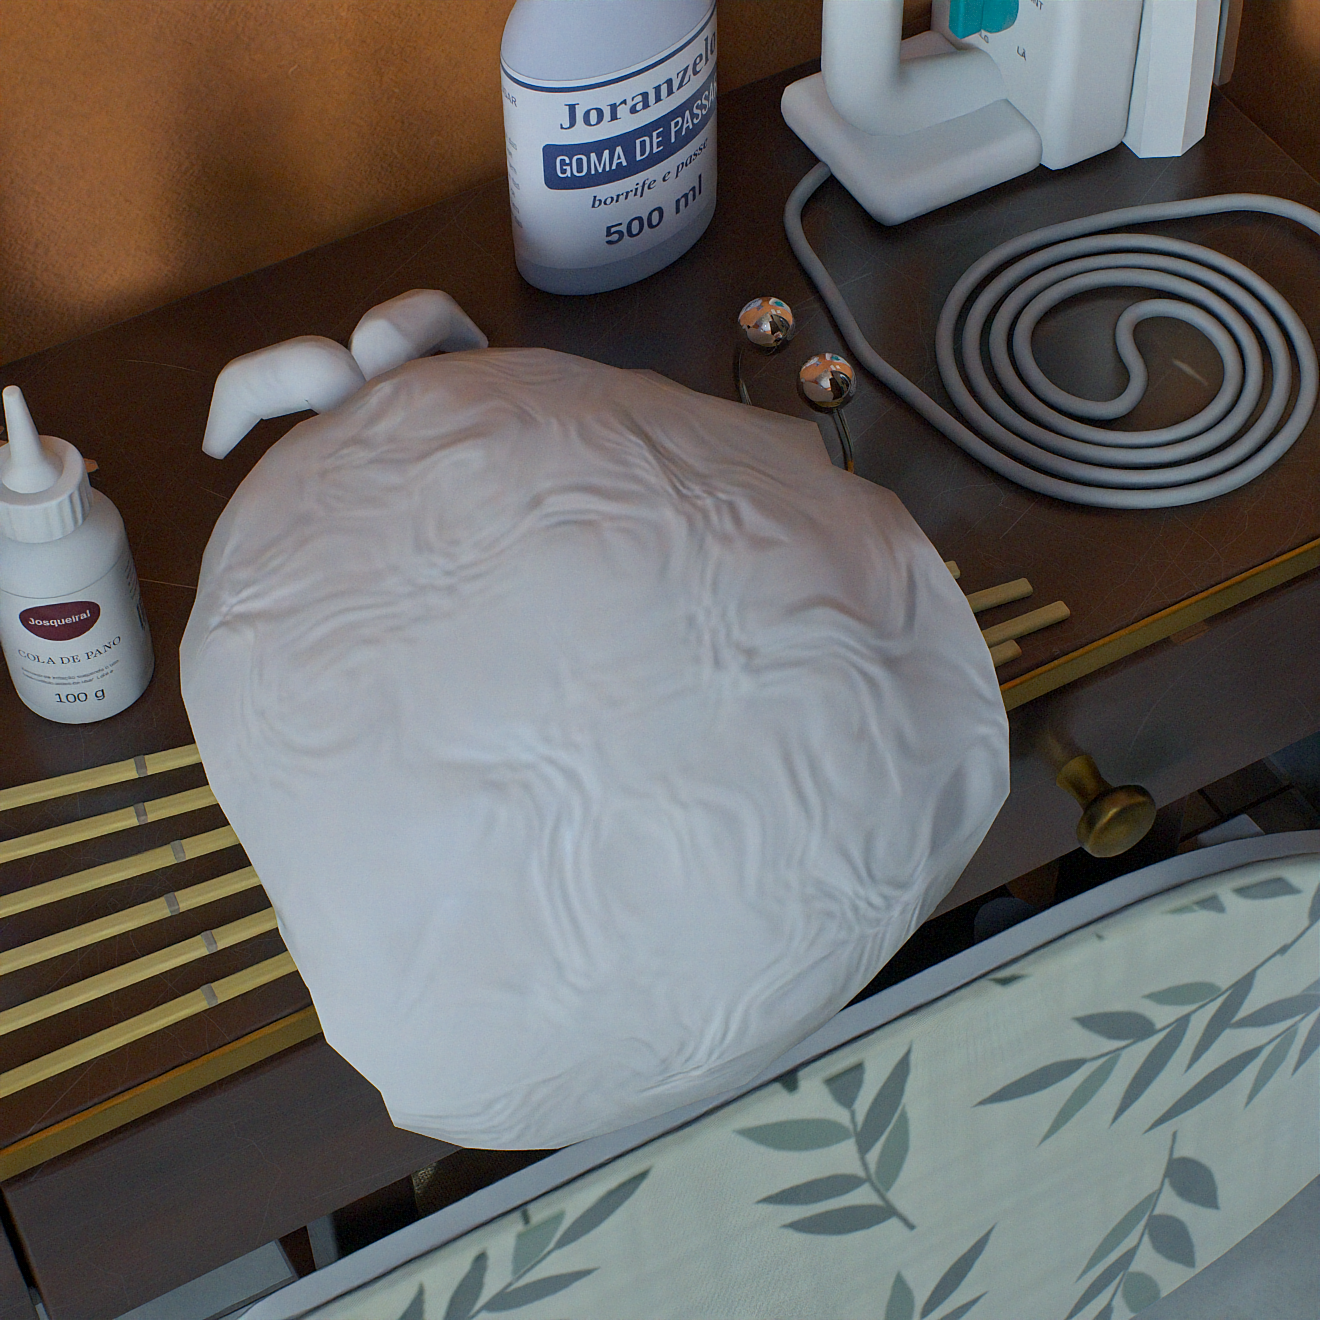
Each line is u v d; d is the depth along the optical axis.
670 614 0.838
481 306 1.075
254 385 0.955
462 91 1.124
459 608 0.837
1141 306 1.059
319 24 1.067
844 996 0.906
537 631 0.830
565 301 1.076
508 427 0.871
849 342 1.053
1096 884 1.166
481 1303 1.014
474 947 0.820
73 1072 0.867
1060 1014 1.088
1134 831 1.001
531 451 0.862
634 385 0.910
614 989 0.836
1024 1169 1.146
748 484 0.875
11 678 0.954
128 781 0.937
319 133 1.103
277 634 0.844
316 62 1.079
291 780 0.830
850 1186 1.089
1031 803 1.018
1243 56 1.267
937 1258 1.155
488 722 0.826
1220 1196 1.244
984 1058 1.081
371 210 1.143
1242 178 1.112
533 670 0.828
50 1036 0.875
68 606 0.906
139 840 0.921
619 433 0.873
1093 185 1.111
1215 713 1.041
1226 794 1.463
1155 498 0.999
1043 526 1.000
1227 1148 1.221
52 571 0.898
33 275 1.080
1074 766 1.010
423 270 1.088
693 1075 0.881
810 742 0.848
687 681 0.834
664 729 0.830
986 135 1.100
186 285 1.121
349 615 0.841
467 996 0.821
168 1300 1.295
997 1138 1.121
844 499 0.896
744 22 1.175
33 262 1.076
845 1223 1.103
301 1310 0.987
